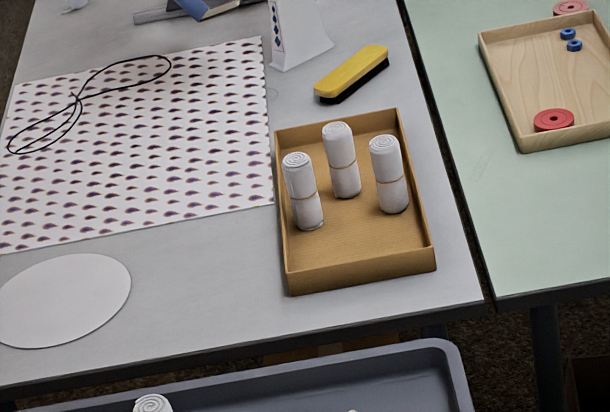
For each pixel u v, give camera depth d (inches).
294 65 88.40
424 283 65.56
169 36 96.72
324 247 69.70
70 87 92.64
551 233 66.86
